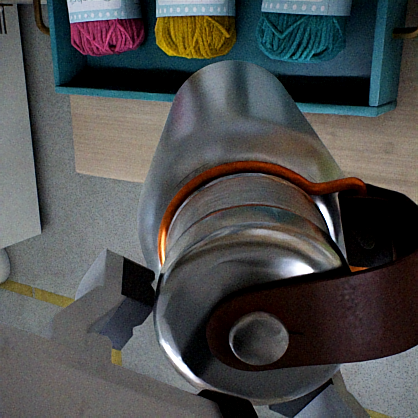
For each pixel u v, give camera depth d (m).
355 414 0.168
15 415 0.098
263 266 0.140
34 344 0.111
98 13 0.566
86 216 2.030
